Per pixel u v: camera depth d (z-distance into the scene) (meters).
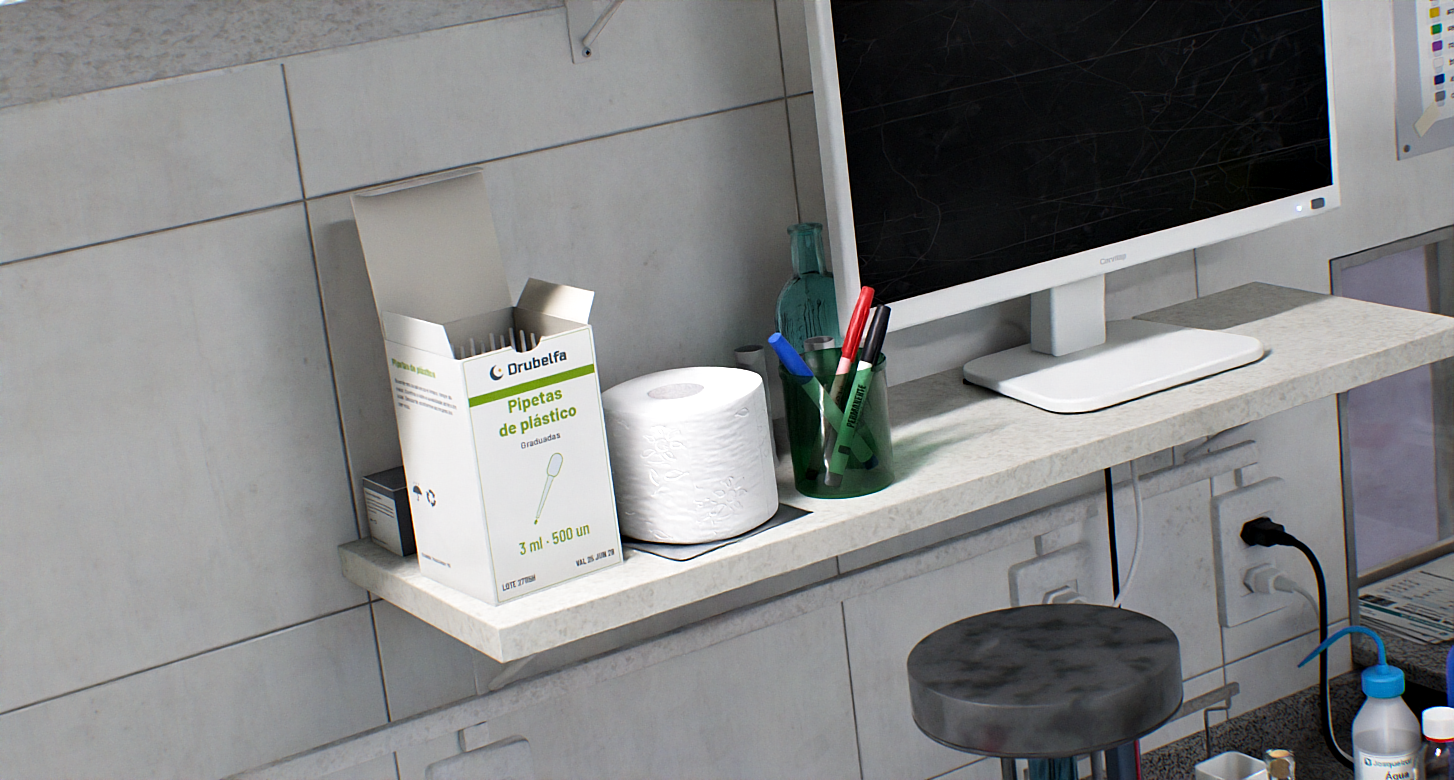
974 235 1.931
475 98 1.834
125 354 1.723
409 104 1.807
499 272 1.751
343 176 1.788
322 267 1.791
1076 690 1.452
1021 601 2.176
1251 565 2.318
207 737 1.801
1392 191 2.354
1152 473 2.243
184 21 1.710
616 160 1.905
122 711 1.763
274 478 1.797
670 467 1.725
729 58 1.944
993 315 2.123
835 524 1.758
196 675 1.789
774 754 2.073
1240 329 2.125
